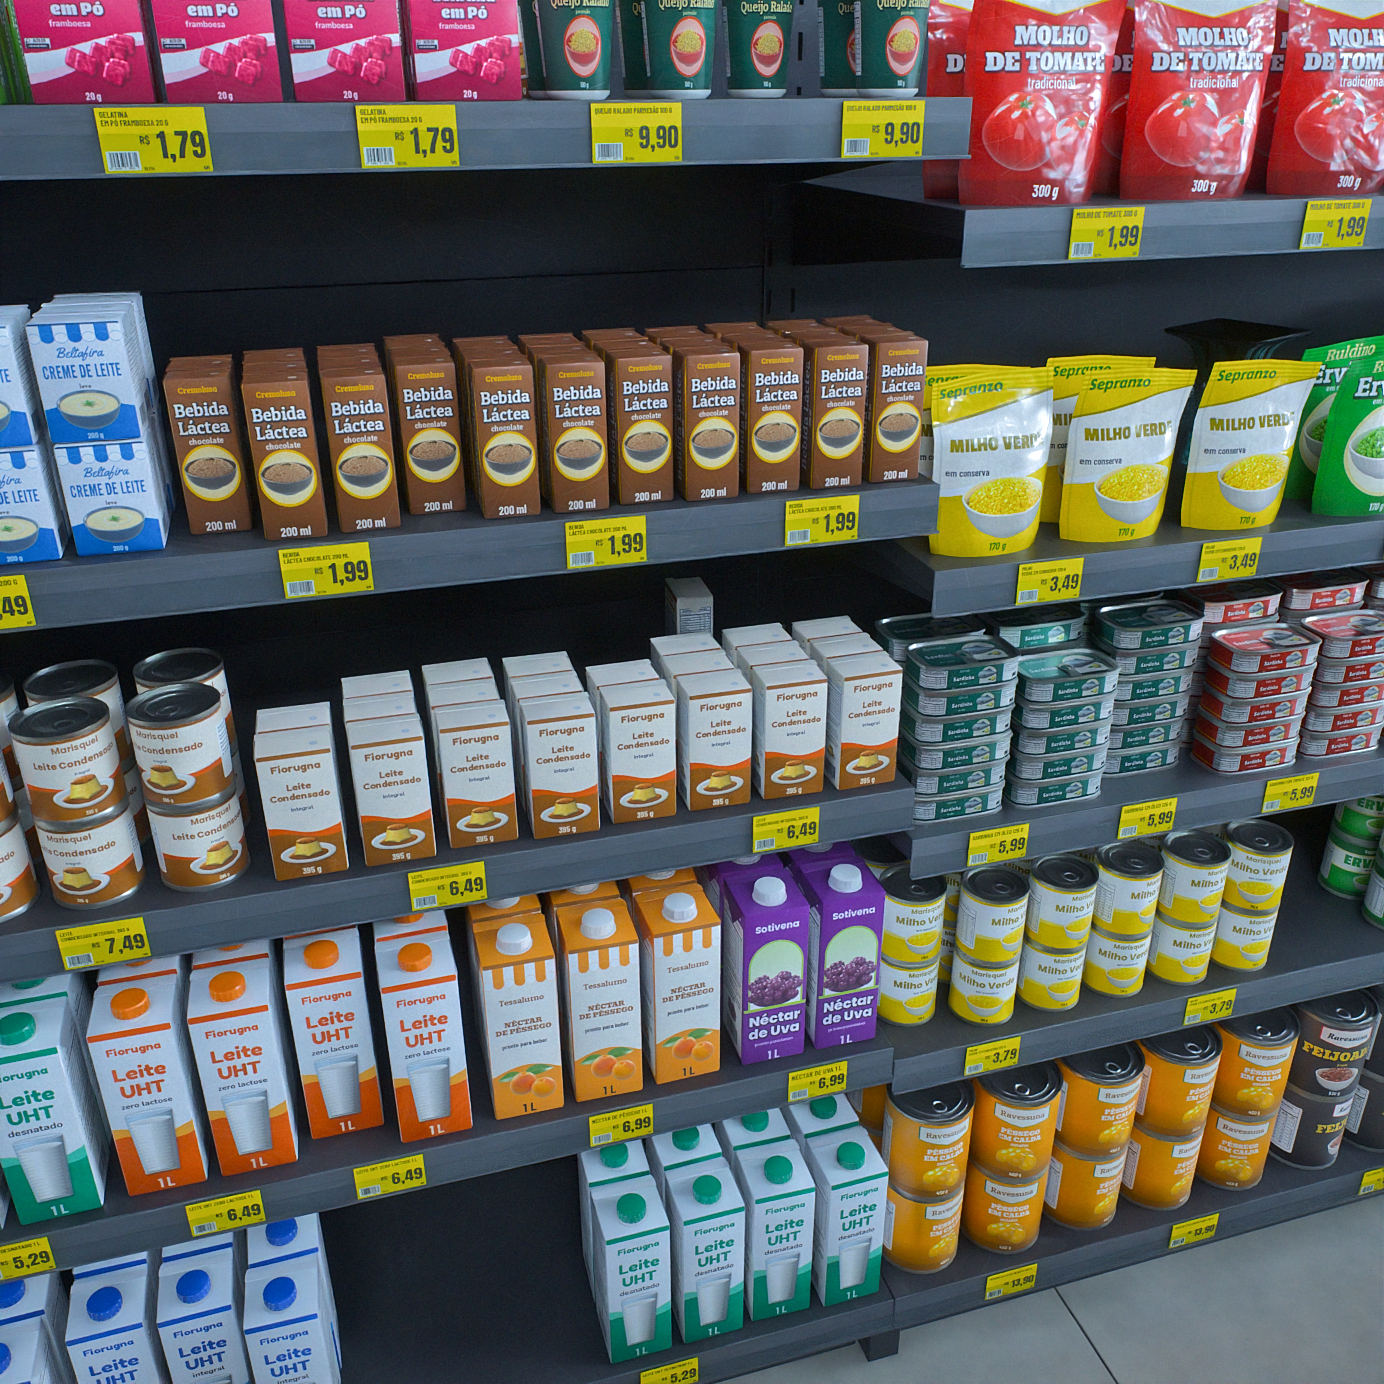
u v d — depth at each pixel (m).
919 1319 1.465
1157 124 1.037
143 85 0.808
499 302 1.301
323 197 1.214
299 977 1.156
